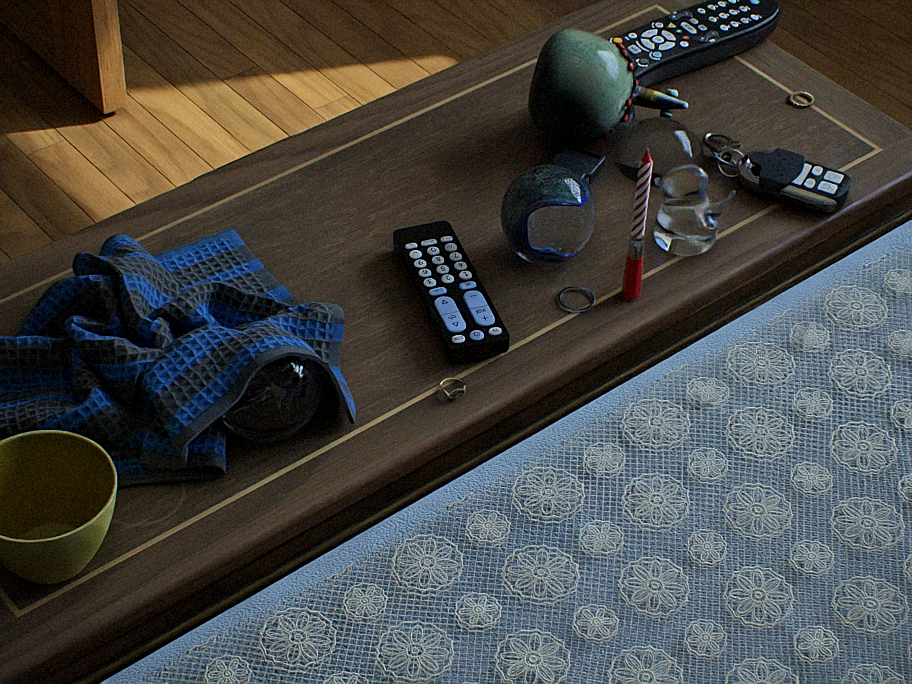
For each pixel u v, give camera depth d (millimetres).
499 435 1488
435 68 2610
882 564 1135
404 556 1123
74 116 2509
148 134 2486
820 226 1627
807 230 1620
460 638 1082
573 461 1191
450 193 1641
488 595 1105
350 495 1397
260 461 1408
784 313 1287
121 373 1412
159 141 2476
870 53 2666
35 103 2527
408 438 1429
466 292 1518
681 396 1235
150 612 1320
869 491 1180
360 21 2688
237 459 1409
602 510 1160
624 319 1532
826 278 1334
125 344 1417
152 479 1386
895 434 1216
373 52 2634
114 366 1418
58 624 1294
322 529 1405
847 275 1320
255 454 1413
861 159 1692
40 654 1276
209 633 1095
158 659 1083
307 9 2706
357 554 1136
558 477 1181
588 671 1069
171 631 1346
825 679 1070
